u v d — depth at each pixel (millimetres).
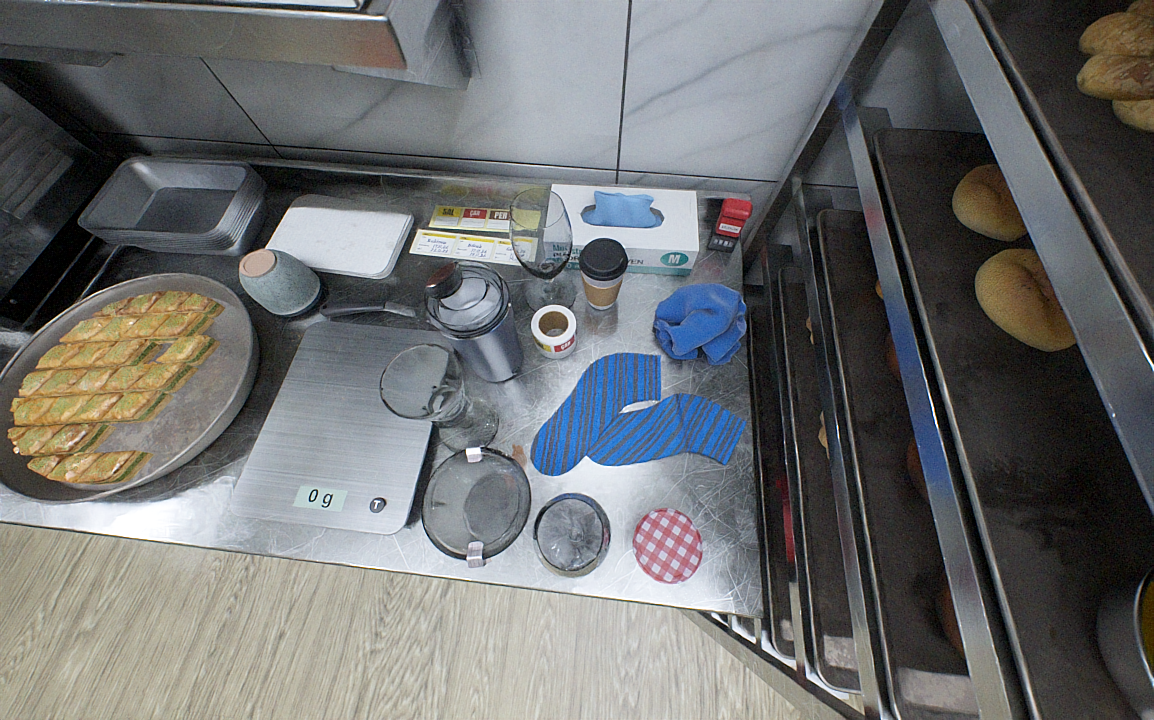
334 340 563
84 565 1241
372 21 227
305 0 224
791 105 530
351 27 230
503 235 669
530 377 564
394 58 244
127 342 553
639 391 552
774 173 626
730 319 535
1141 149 280
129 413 514
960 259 400
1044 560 290
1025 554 291
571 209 613
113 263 673
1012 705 257
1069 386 344
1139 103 276
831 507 545
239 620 1179
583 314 606
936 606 380
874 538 412
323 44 241
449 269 426
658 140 596
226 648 1151
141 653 1147
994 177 392
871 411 468
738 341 566
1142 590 232
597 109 563
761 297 835
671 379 562
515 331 493
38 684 1119
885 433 457
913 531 415
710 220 680
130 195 637
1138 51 271
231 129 661
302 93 589
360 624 1173
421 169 694
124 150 728
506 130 608
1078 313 223
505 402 549
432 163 680
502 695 1103
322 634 1163
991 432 328
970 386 345
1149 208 258
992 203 387
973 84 306
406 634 1162
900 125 538
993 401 339
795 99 522
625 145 609
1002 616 276
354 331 569
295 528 485
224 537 482
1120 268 218
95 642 1159
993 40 308
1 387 525
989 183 395
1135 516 301
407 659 1138
